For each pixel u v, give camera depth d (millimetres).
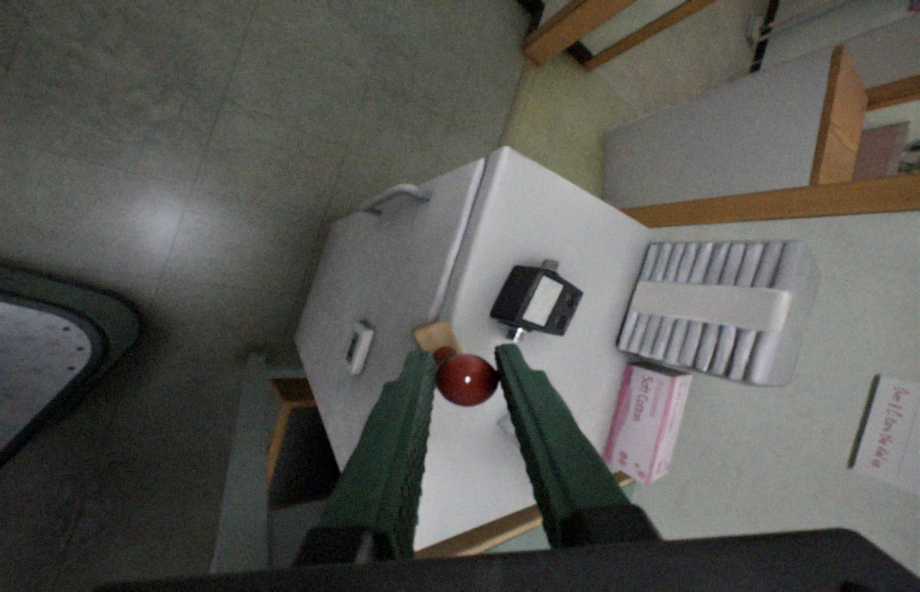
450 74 1055
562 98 1372
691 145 1288
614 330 389
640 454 385
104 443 711
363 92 909
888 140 1428
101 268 667
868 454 339
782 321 282
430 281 288
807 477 371
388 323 342
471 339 259
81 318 492
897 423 331
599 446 412
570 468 66
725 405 448
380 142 958
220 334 803
